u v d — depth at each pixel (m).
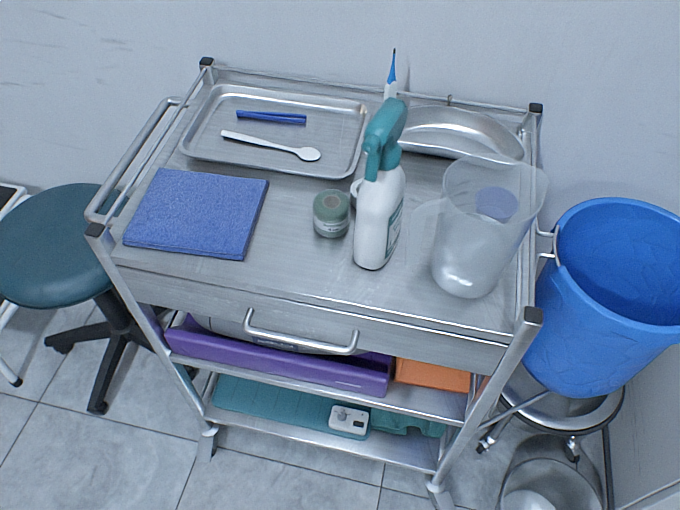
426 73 0.947
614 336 0.802
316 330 0.785
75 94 1.194
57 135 1.322
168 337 0.966
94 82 1.151
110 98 1.178
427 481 1.294
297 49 0.970
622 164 1.004
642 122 0.925
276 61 1.001
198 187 0.818
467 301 0.709
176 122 1.190
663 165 0.984
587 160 1.015
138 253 0.758
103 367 1.452
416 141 0.900
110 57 1.086
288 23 0.932
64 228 1.182
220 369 1.007
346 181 0.845
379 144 0.550
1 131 1.361
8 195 1.421
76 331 1.519
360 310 0.714
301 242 0.770
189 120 0.936
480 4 0.830
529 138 0.908
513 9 0.824
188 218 0.779
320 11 0.901
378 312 0.707
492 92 0.947
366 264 0.729
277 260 0.750
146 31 1.015
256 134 0.912
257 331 0.754
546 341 0.928
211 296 0.777
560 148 1.007
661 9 0.776
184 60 1.048
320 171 0.857
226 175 0.834
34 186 1.527
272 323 0.800
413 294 0.716
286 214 0.803
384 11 0.875
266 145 0.889
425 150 0.864
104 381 1.441
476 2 0.829
